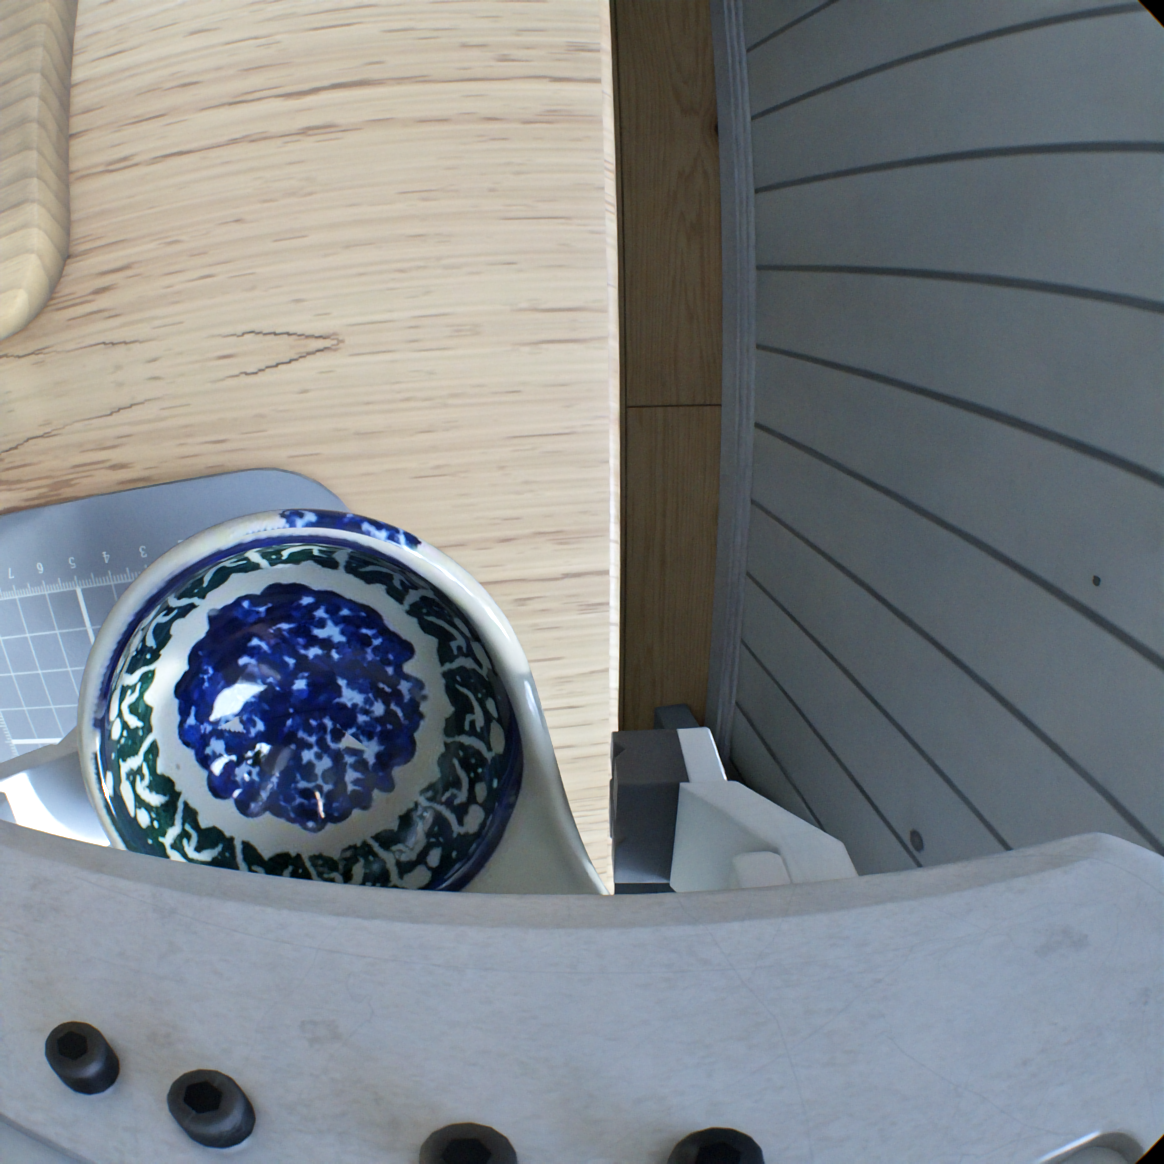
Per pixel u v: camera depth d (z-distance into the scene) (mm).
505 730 109
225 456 141
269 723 118
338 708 122
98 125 107
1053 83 288
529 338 144
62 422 130
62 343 124
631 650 1043
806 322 701
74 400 129
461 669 114
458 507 154
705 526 992
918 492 551
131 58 102
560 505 158
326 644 119
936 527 531
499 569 161
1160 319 272
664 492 964
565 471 155
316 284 132
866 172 533
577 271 140
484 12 115
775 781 885
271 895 60
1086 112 272
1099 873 55
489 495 154
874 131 503
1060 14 250
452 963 53
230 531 85
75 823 94
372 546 92
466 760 117
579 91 125
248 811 112
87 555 140
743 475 902
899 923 55
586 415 151
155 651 97
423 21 114
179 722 105
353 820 119
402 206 129
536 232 136
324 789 120
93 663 80
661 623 1035
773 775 891
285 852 112
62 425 131
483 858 107
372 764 122
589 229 137
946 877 60
